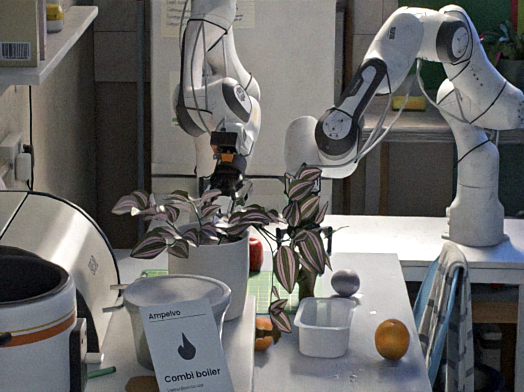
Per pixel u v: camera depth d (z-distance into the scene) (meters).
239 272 2.566
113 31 4.854
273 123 4.261
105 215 5.002
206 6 3.577
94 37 4.859
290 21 4.195
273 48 4.212
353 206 4.981
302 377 2.921
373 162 4.403
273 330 2.687
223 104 3.498
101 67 4.880
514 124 3.763
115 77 4.887
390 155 4.929
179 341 2.261
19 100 3.468
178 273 2.561
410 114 4.453
